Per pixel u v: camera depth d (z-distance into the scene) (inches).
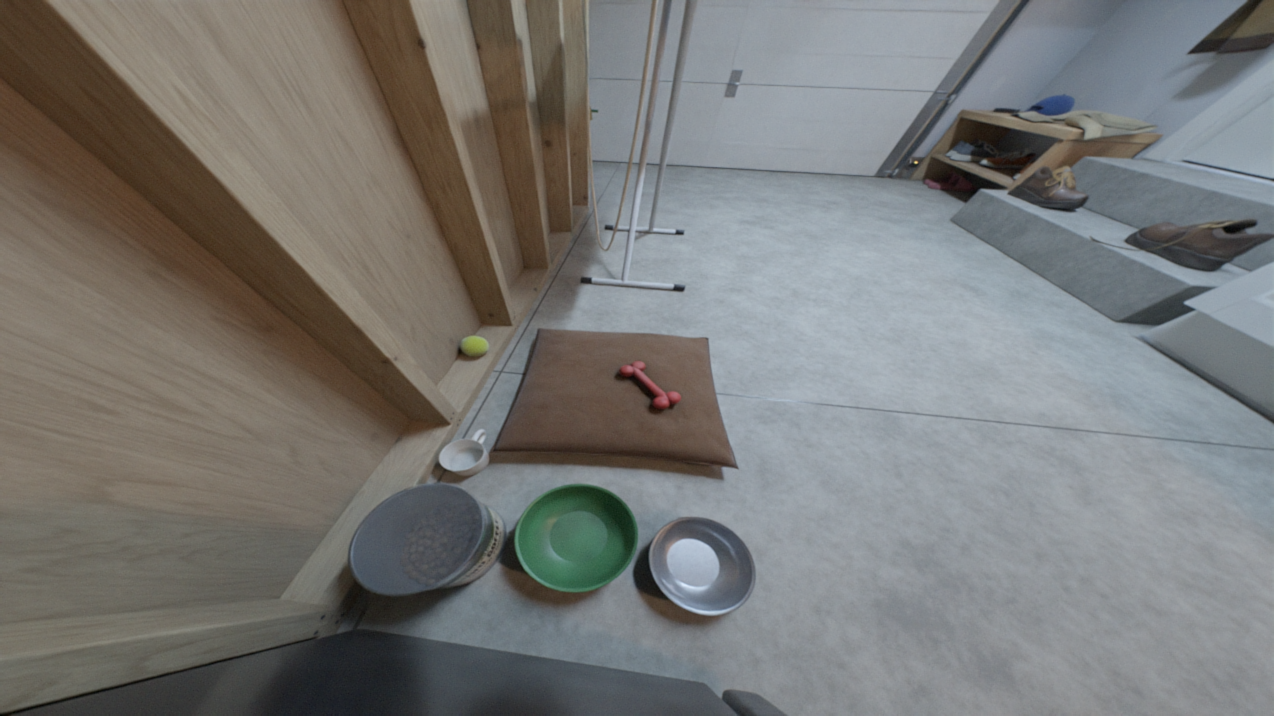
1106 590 20.54
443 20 22.74
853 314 42.23
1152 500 24.92
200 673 9.81
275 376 15.92
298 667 11.21
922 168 88.78
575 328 38.66
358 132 17.96
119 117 8.68
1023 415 30.69
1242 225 37.89
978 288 47.96
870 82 76.14
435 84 18.30
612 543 21.42
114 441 11.15
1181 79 54.62
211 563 14.63
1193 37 54.17
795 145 88.48
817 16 68.52
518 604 19.28
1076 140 57.24
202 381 13.19
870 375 34.09
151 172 9.98
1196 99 52.71
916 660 17.91
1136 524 23.57
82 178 9.63
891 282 48.62
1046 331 40.55
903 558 21.58
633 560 21.10
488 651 16.20
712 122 86.30
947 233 63.27
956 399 31.94
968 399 31.98
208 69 11.81
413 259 23.96
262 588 17.13
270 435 16.17
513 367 33.66
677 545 21.71
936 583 20.59
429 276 26.10
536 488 24.42
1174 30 56.41
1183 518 23.97
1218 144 51.06
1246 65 48.62
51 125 9.00
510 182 36.17
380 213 20.35
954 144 83.48
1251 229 39.88
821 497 24.45
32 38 7.40
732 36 72.46
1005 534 22.84
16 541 9.60
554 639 18.17
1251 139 48.25
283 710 8.45
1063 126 59.24
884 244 58.71
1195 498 25.12
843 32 70.00
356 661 12.48
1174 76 55.45
